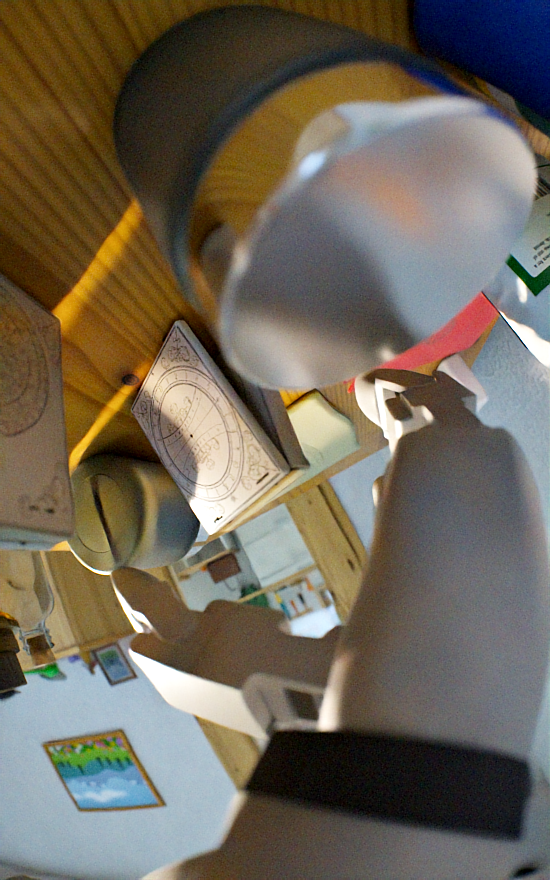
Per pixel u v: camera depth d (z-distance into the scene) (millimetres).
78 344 137
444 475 75
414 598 58
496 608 50
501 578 53
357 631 61
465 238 57
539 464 416
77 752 1475
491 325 335
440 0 52
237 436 145
